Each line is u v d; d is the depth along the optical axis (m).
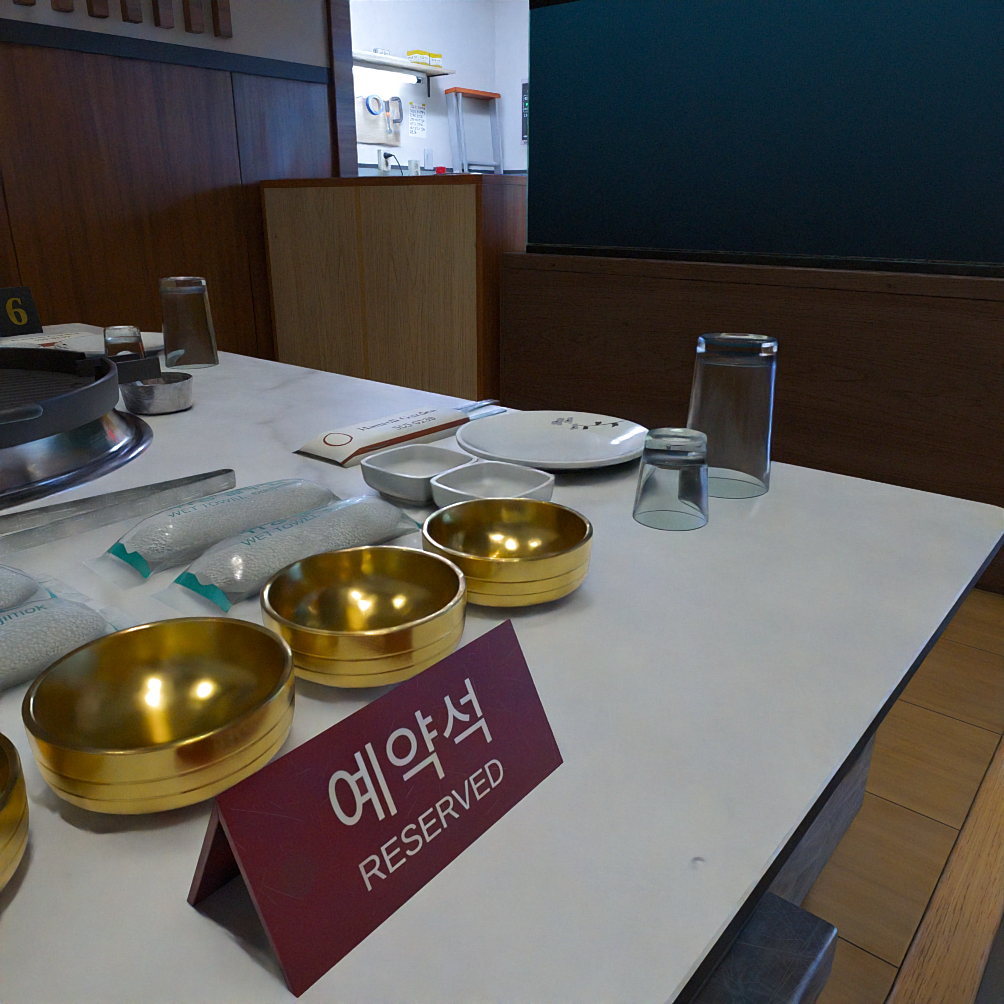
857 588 0.430
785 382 1.344
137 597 0.416
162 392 0.766
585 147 1.495
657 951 0.219
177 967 0.214
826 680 0.346
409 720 0.250
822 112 1.224
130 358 0.783
